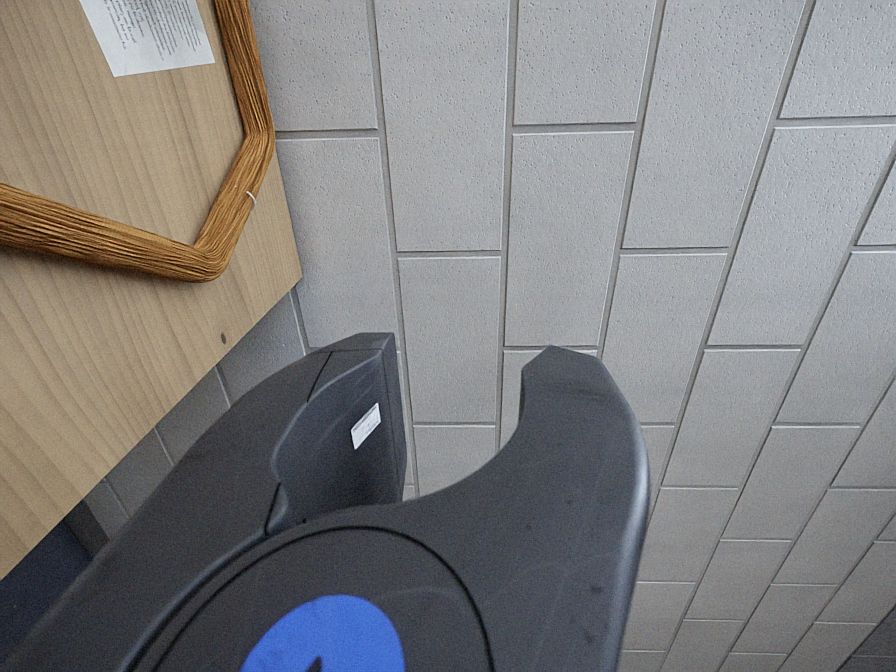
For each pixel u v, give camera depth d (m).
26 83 0.283
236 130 0.542
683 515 1.047
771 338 0.794
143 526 0.059
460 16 0.567
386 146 0.652
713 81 0.595
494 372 0.852
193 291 0.455
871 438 0.906
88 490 0.327
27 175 0.284
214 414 0.930
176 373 0.427
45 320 0.295
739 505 1.023
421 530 0.057
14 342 0.275
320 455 0.092
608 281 0.750
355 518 0.059
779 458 0.943
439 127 0.634
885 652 1.336
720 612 1.253
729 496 1.009
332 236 0.723
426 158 0.656
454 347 0.825
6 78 0.271
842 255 0.711
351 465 0.108
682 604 1.239
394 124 0.634
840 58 0.577
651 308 0.771
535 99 0.613
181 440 0.972
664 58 0.584
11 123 0.274
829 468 0.953
